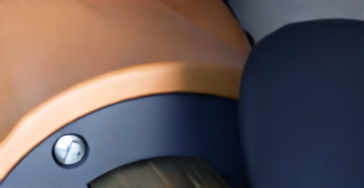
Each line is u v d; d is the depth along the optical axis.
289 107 0.061
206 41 0.100
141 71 0.084
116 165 0.087
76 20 0.104
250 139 0.062
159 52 0.090
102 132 0.086
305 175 0.058
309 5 0.158
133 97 0.085
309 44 0.066
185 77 0.085
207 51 0.094
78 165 0.087
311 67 0.064
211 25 0.133
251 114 0.063
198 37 0.100
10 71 0.100
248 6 0.157
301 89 0.062
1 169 0.086
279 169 0.059
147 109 0.086
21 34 0.107
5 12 0.114
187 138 0.087
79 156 0.087
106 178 0.087
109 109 0.085
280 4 0.158
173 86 0.085
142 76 0.084
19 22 0.110
